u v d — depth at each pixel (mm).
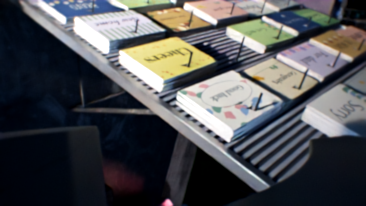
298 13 573
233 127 258
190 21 418
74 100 595
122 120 691
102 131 660
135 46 362
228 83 314
